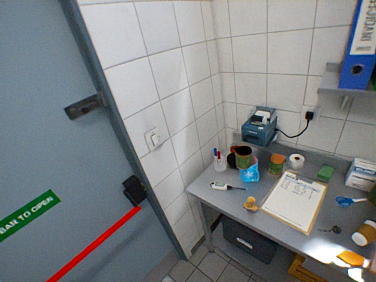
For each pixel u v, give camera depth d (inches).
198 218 52.47
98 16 19.25
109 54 21.67
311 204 28.15
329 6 21.72
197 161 43.65
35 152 19.86
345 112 27.37
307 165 36.11
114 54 22.16
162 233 44.47
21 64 16.71
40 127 19.67
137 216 36.19
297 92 31.47
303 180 32.75
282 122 36.98
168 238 47.21
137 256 39.38
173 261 52.90
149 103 28.77
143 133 29.48
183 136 37.33
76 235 26.57
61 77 20.00
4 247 19.18
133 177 31.79
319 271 23.70
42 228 22.32
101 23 19.75
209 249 55.30
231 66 38.21
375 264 18.37
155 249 44.04
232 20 32.20
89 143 25.01
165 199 38.27
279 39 28.64
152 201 37.10
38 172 20.60
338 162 31.77
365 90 18.02
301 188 31.41
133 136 28.13
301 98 31.52
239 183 36.30
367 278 18.00
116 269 35.22
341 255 20.50
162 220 41.41
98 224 29.36
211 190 36.28
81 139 23.96
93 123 24.73
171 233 43.36
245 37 32.48
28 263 21.72
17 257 20.52
